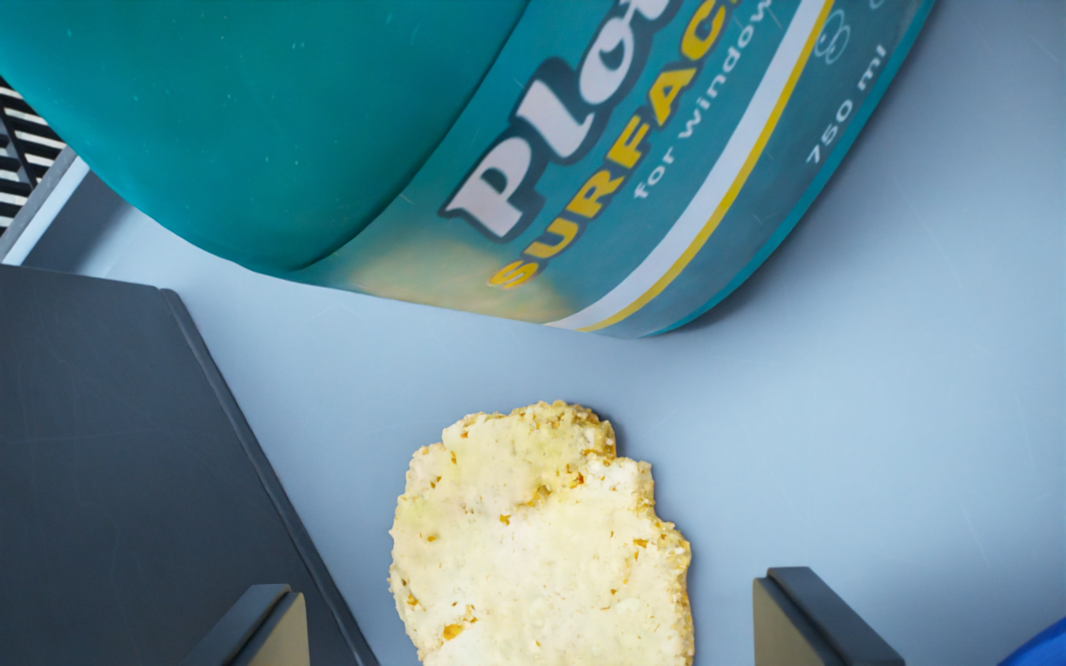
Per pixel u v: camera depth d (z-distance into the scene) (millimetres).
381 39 94
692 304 177
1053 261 160
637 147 128
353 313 243
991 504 164
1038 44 162
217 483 238
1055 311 160
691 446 193
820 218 181
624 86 118
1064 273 159
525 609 201
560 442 198
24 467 203
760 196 160
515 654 202
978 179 167
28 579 187
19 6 84
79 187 273
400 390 234
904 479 172
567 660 195
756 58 134
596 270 147
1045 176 161
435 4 95
